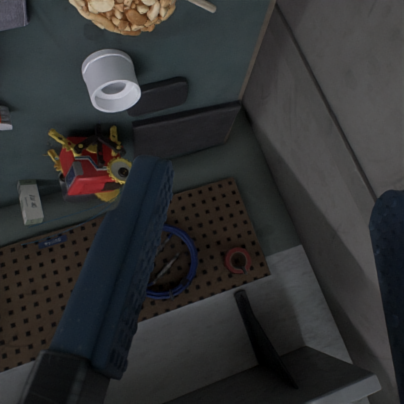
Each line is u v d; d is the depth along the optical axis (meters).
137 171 0.088
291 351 0.650
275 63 0.596
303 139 0.581
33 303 0.635
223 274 0.674
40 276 0.651
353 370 0.464
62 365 0.058
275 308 0.680
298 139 0.598
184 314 0.665
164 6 0.237
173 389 0.625
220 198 0.722
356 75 0.411
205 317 0.666
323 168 0.547
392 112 0.375
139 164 0.089
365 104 0.411
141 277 0.079
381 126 0.397
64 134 0.511
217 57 0.457
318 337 0.669
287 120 0.617
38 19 0.312
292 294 0.691
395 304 0.077
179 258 0.678
